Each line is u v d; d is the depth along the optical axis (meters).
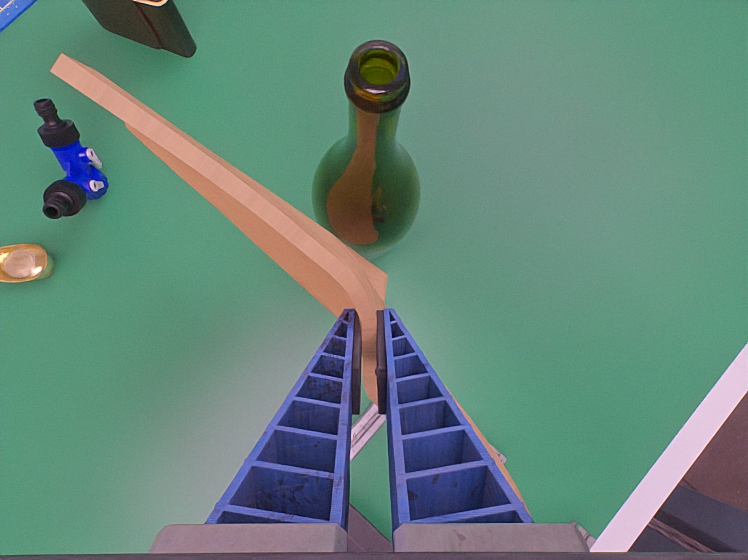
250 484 0.081
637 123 0.557
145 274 0.510
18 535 0.472
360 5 0.562
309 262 0.241
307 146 0.536
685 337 0.526
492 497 0.080
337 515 0.071
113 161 0.525
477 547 0.063
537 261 0.530
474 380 0.510
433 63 0.556
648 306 0.529
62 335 0.498
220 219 0.521
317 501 0.080
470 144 0.545
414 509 0.081
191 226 0.519
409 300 0.518
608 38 0.569
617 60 0.566
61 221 0.514
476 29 0.564
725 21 0.579
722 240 0.542
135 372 0.497
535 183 0.542
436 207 0.533
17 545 0.471
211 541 0.064
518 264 0.529
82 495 0.479
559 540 0.064
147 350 0.500
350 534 0.460
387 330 0.129
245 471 0.079
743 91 0.568
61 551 0.472
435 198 0.535
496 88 0.555
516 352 0.516
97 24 0.545
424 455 0.090
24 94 0.530
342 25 0.557
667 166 0.551
